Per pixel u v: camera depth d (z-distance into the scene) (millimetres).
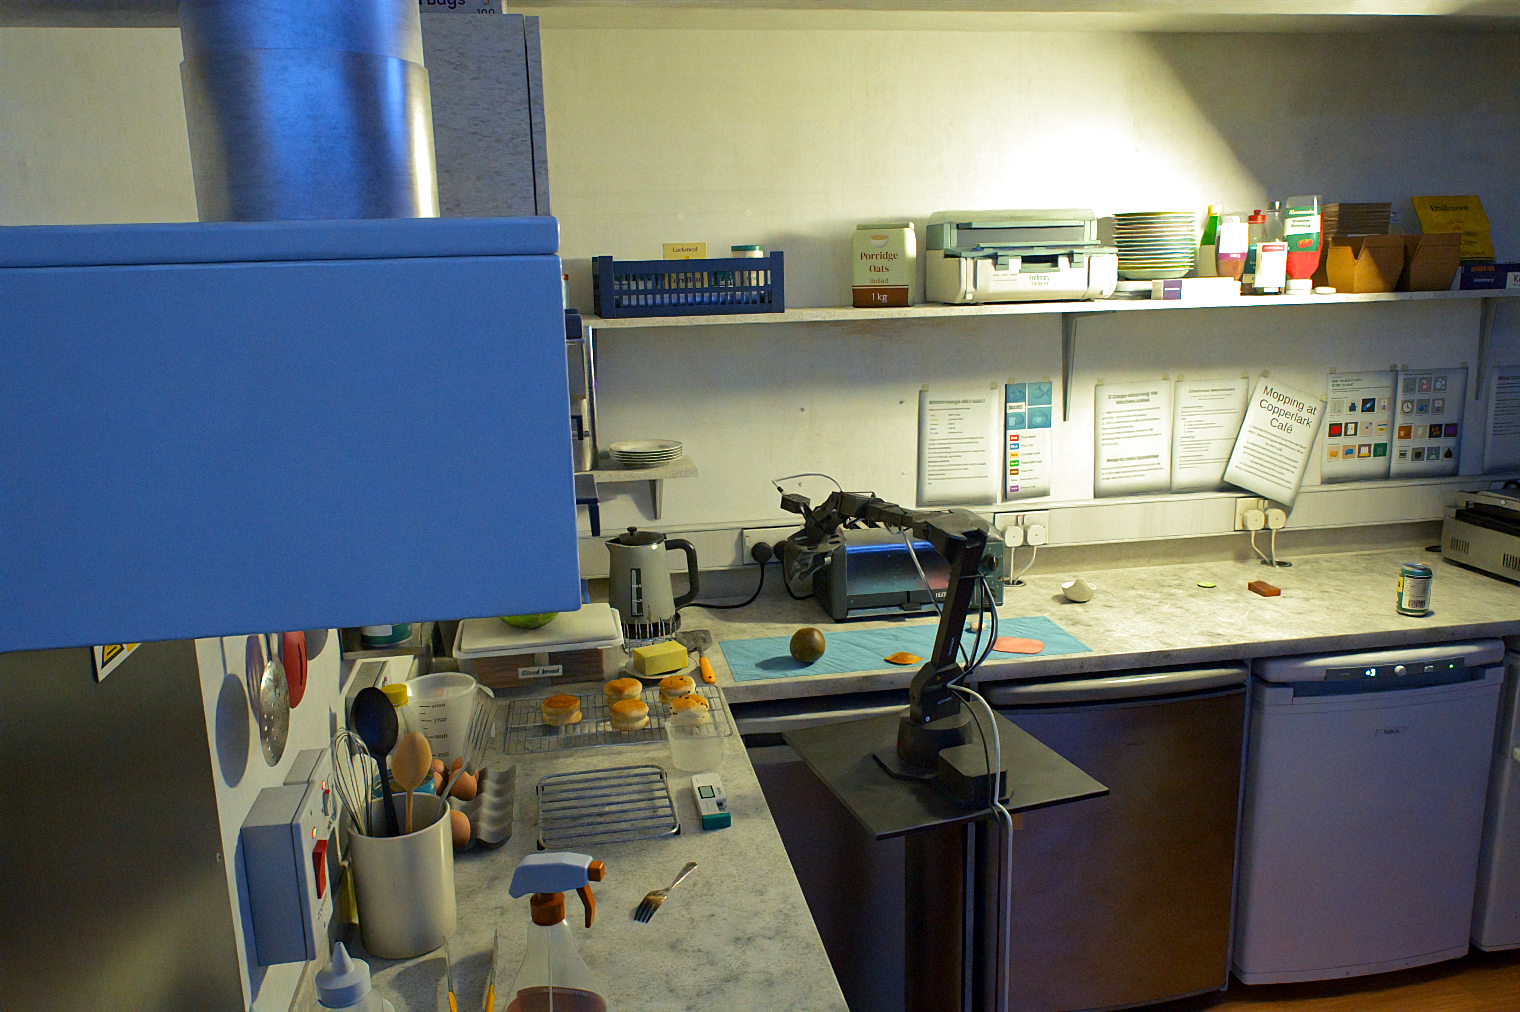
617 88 2581
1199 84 2801
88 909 715
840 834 2393
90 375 343
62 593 355
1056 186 2795
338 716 1515
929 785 1945
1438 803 2623
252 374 351
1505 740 2654
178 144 999
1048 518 2924
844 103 2671
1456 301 3039
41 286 336
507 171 1443
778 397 2791
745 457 2808
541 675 2254
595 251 2648
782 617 2715
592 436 1567
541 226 356
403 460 363
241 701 1085
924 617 2686
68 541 352
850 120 2681
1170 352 2935
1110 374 2921
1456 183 2968
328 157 561
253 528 360
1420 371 3064
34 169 716
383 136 577
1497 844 2703
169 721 875
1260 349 2975
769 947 1413
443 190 1436
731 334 2740
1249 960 2649
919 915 2069
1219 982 2643
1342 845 2599
